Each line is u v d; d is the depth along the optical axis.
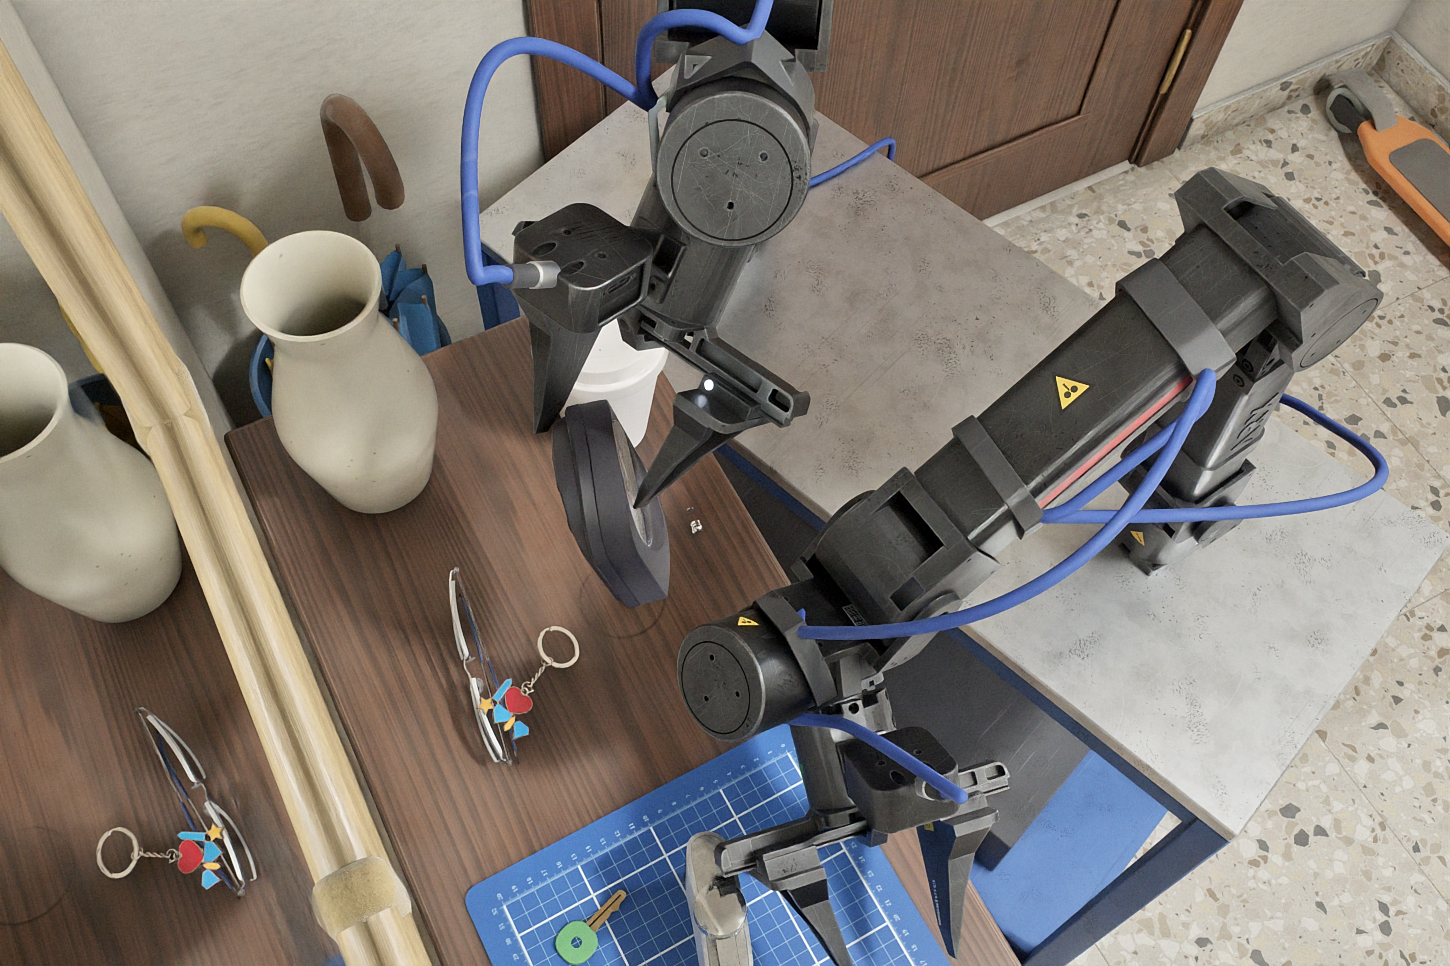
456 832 0.868
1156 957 1.622
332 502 0.979
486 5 1.333
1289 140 2.256
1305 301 0.641
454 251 1.597
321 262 0.838
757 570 0.963
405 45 1.325
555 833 0.870
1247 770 0.980
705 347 0.655
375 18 1.284
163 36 1.194
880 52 1.688
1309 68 2.233
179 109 1.261
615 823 0.872
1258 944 1.633
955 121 1.887
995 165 2.030
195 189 1.343
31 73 0.967
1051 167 2.114
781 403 0.642
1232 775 0.978
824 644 0.707
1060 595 1.042
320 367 0.824
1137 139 2.176
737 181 0.551
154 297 1.207
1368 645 1.030
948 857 0.760
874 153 1.251
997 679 1.516
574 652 0.928
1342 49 2.254
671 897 0.850
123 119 1.241
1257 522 1.078
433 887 0.851
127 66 1.200
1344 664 1.022
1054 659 1.016
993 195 2.097
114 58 1.188
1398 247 2.153
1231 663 1.019
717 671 0.707
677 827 0.872
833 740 0.742
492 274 0.533
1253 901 1.657
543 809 0.877
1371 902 1.661
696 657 0.716
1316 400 2.010
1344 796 1.723
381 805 0.875
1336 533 1.075
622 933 0.839
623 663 0.926
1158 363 0.667
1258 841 1.692
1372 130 2.181
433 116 1.415
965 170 1.989
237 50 1.240
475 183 0.528
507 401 1.025
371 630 0.933
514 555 0.963
